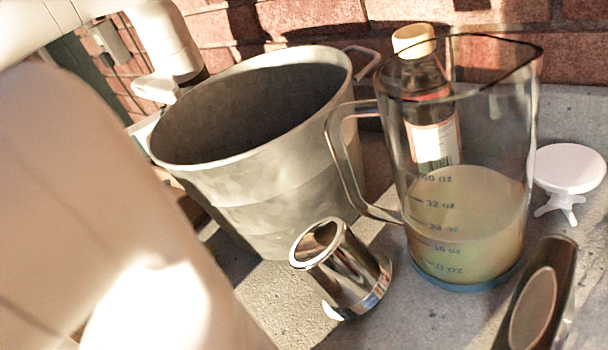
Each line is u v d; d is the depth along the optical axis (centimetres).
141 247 13.8
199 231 57.9
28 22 40.1
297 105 57.6
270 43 67.9
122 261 13.2
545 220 38.7
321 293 36.3
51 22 41.6
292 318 40.6
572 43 37.9
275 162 36.3
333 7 54.0
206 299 15.8
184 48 54.9
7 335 10.2
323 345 37.0
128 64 111.6
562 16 36.8
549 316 20.8
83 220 11.4
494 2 40.2
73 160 11.3
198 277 15.2
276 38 66.5
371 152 58.2
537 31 39.7
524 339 20.2
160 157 44.6
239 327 18.7
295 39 63.8
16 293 10.2
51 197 10.8
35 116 11.1
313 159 38.2
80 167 11.4
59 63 187.6
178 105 52.2
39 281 10.7
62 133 11.3
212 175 37.0
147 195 12.9
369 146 59.6
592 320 29.7
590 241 35.1
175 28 52.3
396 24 49.7
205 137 55.4
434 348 33.0
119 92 132.3
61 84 12.0
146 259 14.7
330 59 48.7
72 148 11.3
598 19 35.4
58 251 11.0
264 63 55.2
